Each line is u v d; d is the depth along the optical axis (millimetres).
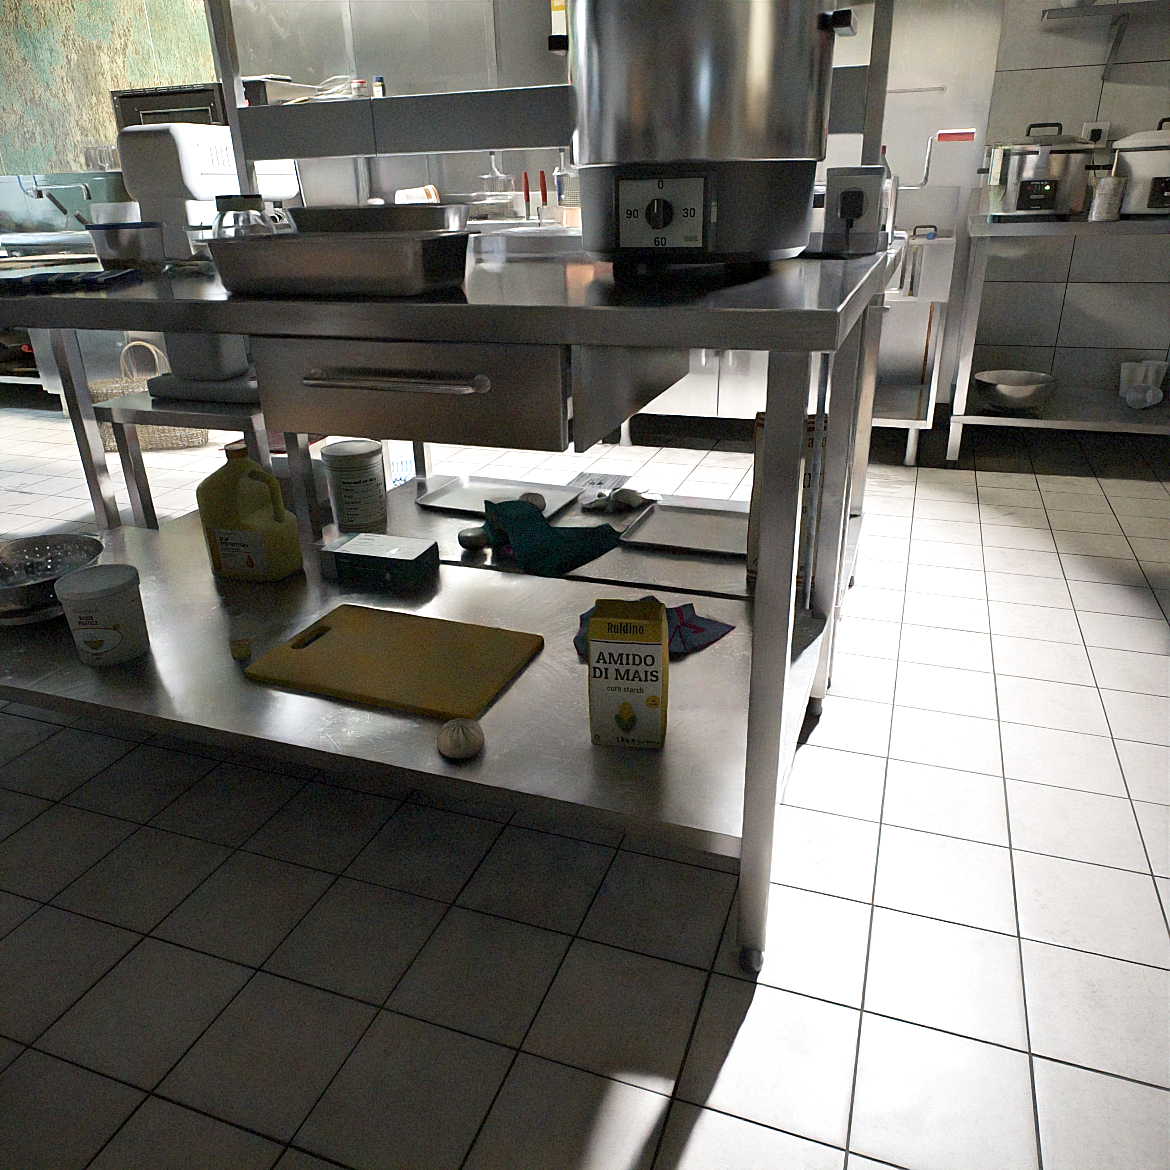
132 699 1528
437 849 1490
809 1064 1109
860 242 1472
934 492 3115
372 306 1006
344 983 1242
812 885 1391
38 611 1794
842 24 1127
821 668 1779
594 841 1499
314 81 4313
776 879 1406
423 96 1706
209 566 2072
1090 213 2940
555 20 3844
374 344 1056
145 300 1111
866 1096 1069
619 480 3343
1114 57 3179
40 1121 1067
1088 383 3686
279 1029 1176
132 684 1576
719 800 1236
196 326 1099
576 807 1241
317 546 2244
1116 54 3164
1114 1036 1134
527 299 993
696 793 1252
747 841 1151
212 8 1784
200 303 1084
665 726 1360
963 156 3531
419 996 1219
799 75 1120
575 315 930
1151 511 2884
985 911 1333
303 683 1534
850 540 2171
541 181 3648
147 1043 1162
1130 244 3456
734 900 1367
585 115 1185
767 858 1151
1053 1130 1025
